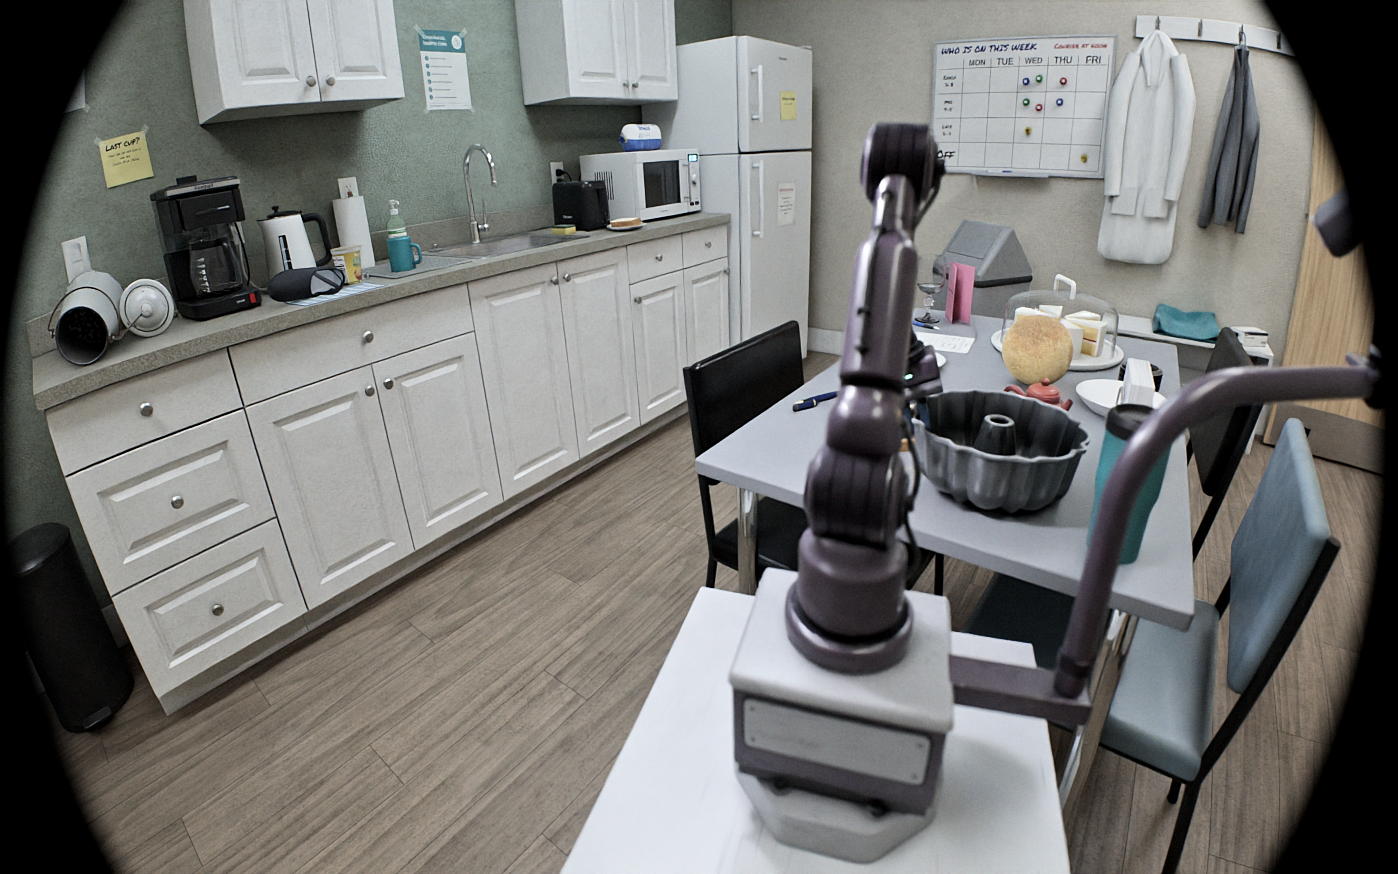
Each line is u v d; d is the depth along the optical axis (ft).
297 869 3.888
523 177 9.213
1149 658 3.129
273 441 5.281
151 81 5.207
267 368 5.127
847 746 1.821
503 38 8.424
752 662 1.912
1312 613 5.344
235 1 4.943
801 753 1.893
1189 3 7.771
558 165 9.677
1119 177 8.926
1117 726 2.798
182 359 4.490
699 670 2.706
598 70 8.653
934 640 1.947
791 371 4.917
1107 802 4.043
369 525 6.213
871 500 1.698
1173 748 2.631
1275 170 7.769
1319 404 7.936
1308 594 2.065
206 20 4.881
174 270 5.263
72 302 4.046
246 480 5.141
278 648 5.903
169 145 5.515
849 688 1.797
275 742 4.876
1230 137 7.771
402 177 7.698
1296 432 2.730
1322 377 1.353
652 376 9.500
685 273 9.679
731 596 3.141
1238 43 7.473
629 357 8.983
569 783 4.550
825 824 1.882
